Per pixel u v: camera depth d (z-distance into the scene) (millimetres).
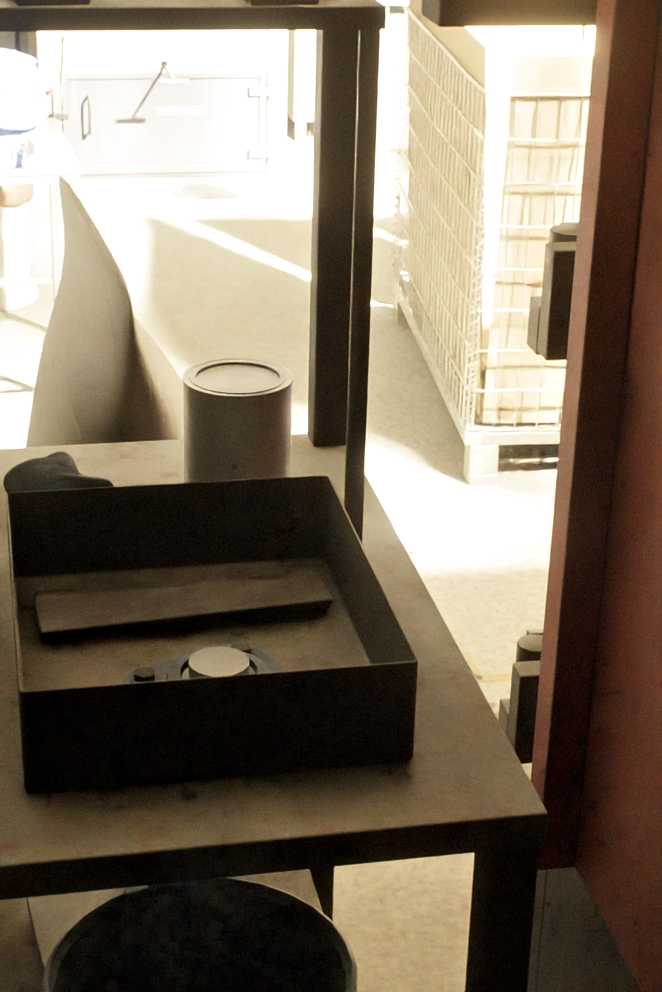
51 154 4270
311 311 1904
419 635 1550
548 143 3710
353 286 1591
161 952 1712
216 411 1741
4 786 1317
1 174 4076
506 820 1299
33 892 1242
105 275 2073
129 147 6450
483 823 1296
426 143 4525
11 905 2048
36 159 4219
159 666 1452
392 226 5996
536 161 3725
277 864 1274
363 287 1588
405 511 3855
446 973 2445
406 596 1618
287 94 7194
